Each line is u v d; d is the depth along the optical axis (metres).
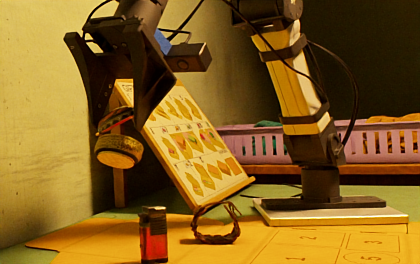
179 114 1.247
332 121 0.870
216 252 0.702
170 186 1.468
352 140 1.568
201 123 1.328
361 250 0.652
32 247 0.806
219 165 1.222
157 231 0.668
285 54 0.817
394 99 2.600
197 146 1.195
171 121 1.175
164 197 1.224
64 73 1.039
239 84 2.183
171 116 1.197
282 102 0.868
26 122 0.926
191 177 1.050
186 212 1.020
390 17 2.604
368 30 2.669
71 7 1.078
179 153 1.086
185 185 1.002
